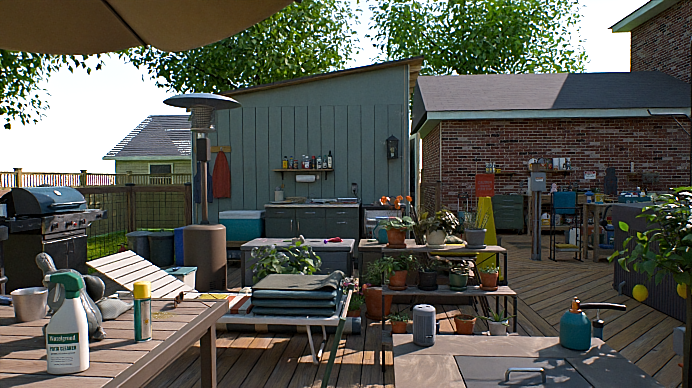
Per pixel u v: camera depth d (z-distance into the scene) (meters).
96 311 1.458
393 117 6.636
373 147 6.675
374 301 3.965
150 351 1.332
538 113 9.894
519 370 1.362
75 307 1.181
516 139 10.283
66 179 12.071
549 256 7.140
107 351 1.334
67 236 4.649
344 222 6.139
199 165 6.849
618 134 10.094
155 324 1.586
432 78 12.546
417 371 1.440
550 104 10.072
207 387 1.843
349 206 6.091
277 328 3.614
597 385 1.328
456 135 10.392
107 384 1.115
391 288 3.187
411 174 7.431
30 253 4.308
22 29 2.238
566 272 5.931
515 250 7.760
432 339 1.655
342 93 6.685
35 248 4.302
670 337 3.468
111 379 1.147
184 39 2.259
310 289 3.008
